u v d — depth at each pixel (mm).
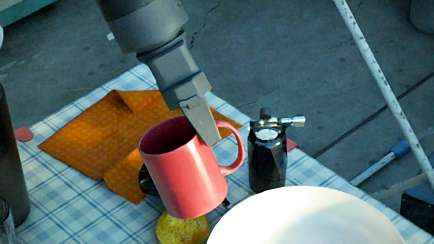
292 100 2888
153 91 1729
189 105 1224
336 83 2934
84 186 1595
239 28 3153
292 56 3037
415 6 3073
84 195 1581
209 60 3042
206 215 1536
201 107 1233
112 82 1783
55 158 1646
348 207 1454
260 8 3226
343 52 3039
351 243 1453
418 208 2193
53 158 1646
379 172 2658
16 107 2924
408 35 3084
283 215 1477
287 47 3071
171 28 1206
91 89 2968
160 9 1200
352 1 3229
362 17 3163
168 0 1209
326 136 2770
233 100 2901
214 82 2965
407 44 3052
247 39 3110
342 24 3142
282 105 2874
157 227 1495
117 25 1209
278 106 2872
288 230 1476
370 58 1908
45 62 3073
